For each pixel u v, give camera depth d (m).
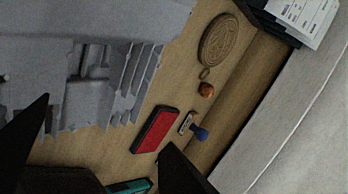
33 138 0.051
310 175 0.426
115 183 0.437
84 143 0.306
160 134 0.418
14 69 0.150
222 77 0.500
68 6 0.149
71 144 0.289
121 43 0.219
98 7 0.166
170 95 0.392
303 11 0.316
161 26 0.225
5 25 0.124
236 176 0.474
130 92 0.271
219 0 0.334
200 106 0.505
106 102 0.257
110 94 0.249
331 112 0.412
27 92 0.168
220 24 0.353
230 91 0.524
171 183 0.095
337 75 0.408
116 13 0.181
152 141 0.412
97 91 0.241
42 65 0.166
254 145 0.457
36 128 0.055
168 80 0.362
